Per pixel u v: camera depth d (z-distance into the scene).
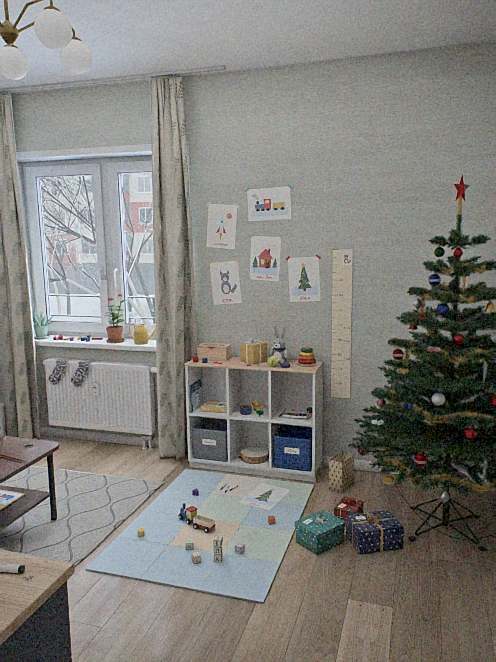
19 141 4.204
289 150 3.612
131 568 2.711
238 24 2.846
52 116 4.087
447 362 3.127
